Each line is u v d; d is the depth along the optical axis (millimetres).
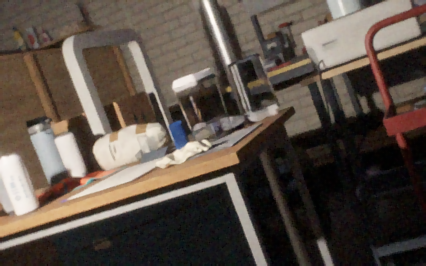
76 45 2425
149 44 5057
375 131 4489
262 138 1634
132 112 2661
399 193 2562
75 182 1993
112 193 1543
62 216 1601
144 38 5062
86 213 1625
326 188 4316
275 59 4253
